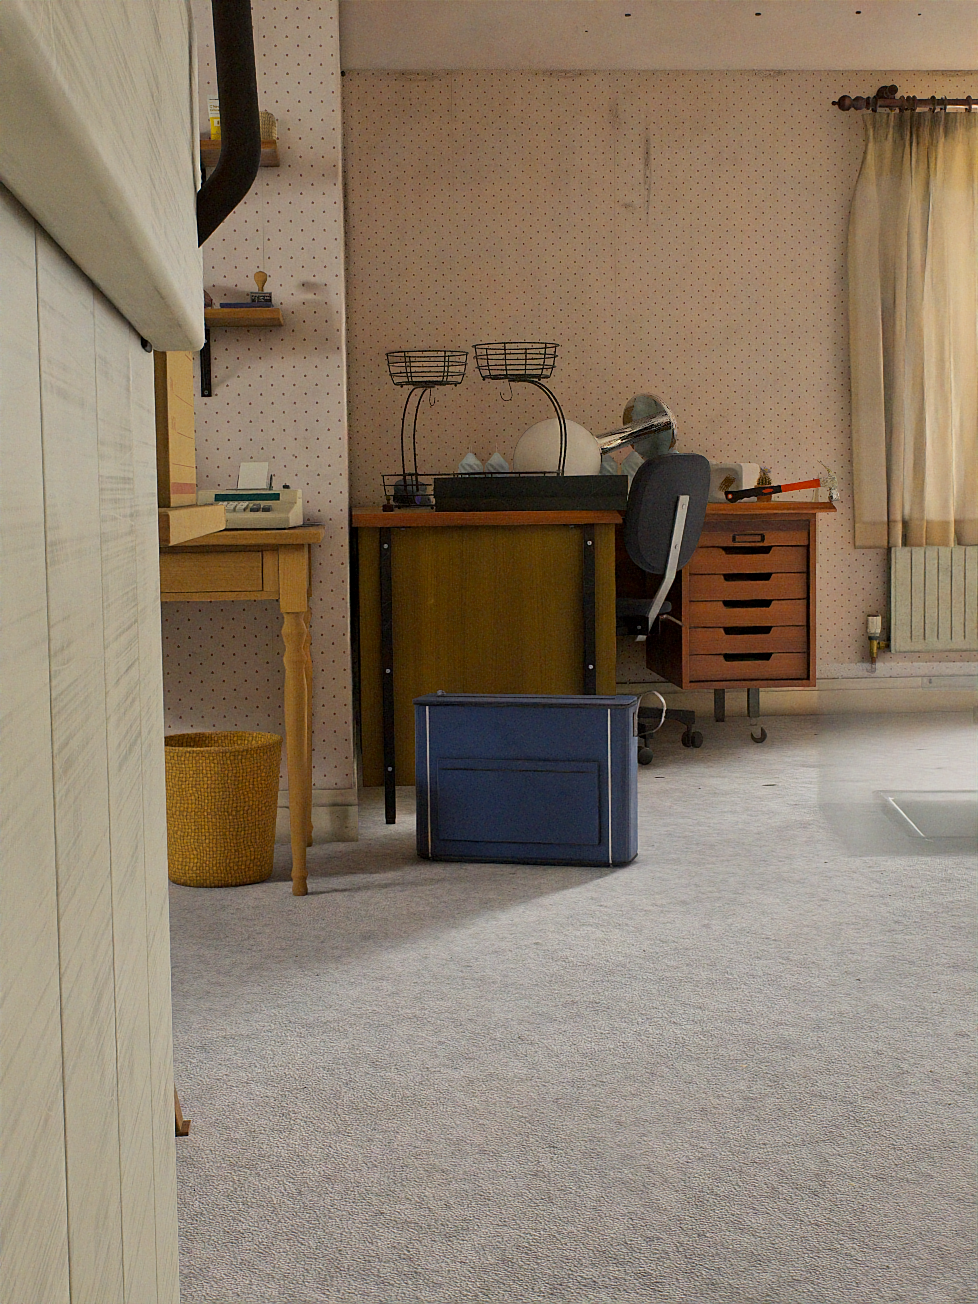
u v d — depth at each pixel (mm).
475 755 3957
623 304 6343
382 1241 1990
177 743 3937
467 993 2962
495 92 6258
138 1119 639
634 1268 1912
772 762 5372
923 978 3013
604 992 2957
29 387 404
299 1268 1924
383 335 6295
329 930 3399
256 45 4120
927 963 3106
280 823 4240
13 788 367
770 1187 2127
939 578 6385
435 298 6298
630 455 5679
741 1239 1982
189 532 1878
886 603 6444
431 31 6113
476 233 6290
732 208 6343
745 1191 2116
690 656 5686
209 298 4066
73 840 466
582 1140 2289
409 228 6274
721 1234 1996
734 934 3325
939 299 6250
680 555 5442
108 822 557
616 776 3886
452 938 3326
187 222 659
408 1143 2287
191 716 4225
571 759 3905
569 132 6285
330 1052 2662
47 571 430
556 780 3905
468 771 3952
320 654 4234
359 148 6242
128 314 621
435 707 3971
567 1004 2891
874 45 6256
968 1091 2452
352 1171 2196
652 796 4814
